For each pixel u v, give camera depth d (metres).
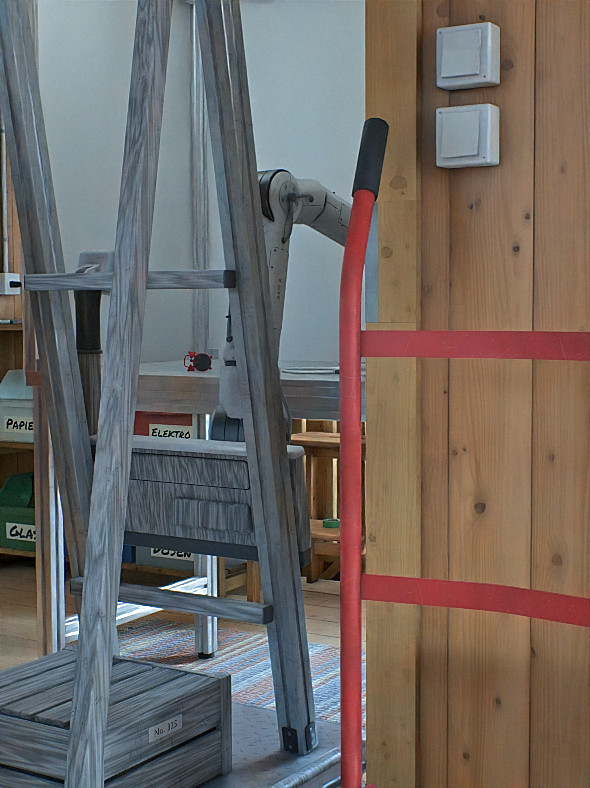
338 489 5.275
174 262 3.177
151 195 1.721
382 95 1.667
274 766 2.052
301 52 3.076
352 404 1.431
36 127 2.113
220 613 2.074
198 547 2.196
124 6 2.975
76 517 2.247
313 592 4.048
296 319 3.131
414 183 1.651
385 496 1.702
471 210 1.630
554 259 1.577
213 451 2.117
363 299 3.032
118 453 1.681
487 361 1.632
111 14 2.935
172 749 1.917
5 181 4.463
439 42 1.599
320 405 2.366
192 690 1.946
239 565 4.055
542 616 1.359
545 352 1.338
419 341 1.407
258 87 3.145
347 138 3.026
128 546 4.090
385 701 1.722
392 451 1.692
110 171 2.949
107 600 1.672
